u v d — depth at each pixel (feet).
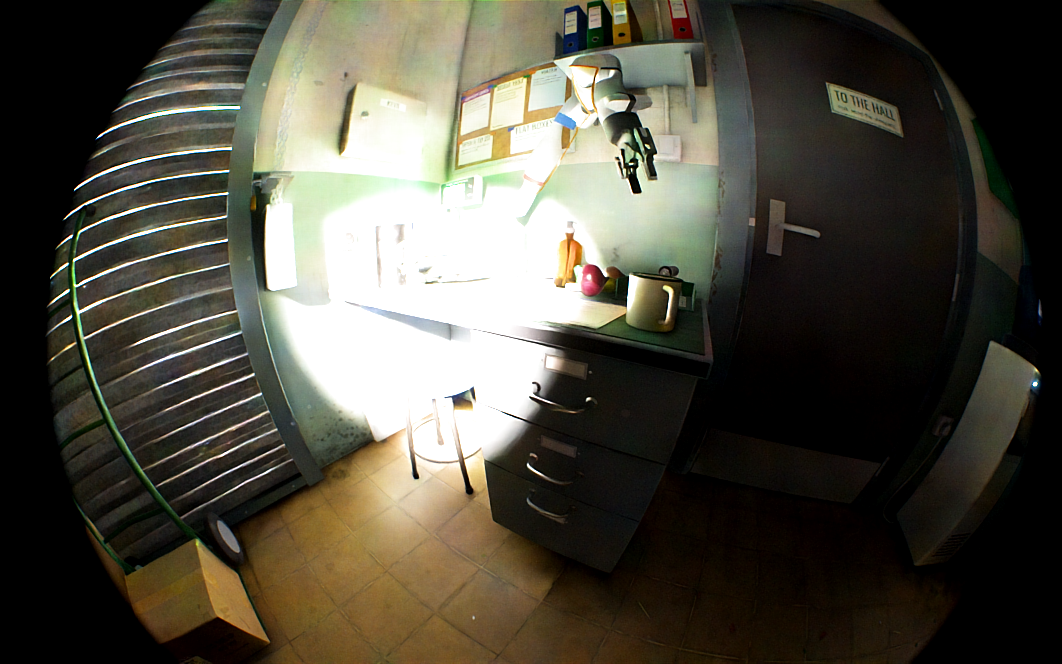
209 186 1.039
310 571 1.488
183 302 1.147
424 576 1.830
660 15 1.429
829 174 1.450
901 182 0.935
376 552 1.955
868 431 1.808
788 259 2.017
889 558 0.953
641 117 2.214
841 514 1.926
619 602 1.679
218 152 0.964
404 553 2.029
